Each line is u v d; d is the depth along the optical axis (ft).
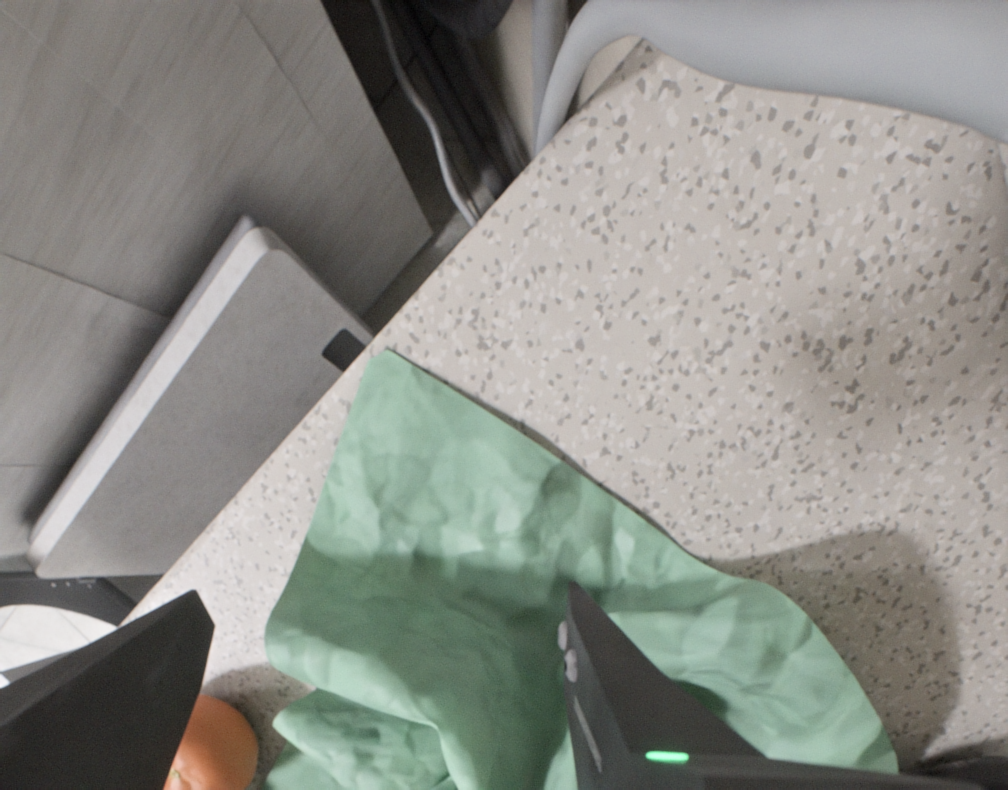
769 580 0.762
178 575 0.896
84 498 2.142
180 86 1.273
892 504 0.694
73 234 1.399
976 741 0.837
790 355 0.633
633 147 0.565
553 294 0.637
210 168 1.512
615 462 0.716
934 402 0.635
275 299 1.845
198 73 1.277
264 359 2.068
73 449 2.149
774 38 0.228
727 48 0.250
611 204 0.590
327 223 2.066
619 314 0.637
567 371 0.673
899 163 0.543
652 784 0.195
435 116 2.548
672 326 0.635
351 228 2.197
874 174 0.550
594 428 0.700
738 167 0.562
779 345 0.630
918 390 0.632
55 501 2.196
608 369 0.666
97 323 1.694
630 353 0.654
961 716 0.820
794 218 0.574
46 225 1.332
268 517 0.823
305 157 1.718
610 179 0.580
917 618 0.759
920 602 0.748
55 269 1.446
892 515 0.700
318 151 1.734
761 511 0.720
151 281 1.710
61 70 1.091
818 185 0.560
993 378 0.616
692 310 0.625
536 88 1.415
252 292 1.760
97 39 1.086
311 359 2.240
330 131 1.706
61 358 1.712
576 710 0.327
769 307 0.614
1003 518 0.683
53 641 4.439
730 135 0.551
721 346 0.638
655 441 0.697
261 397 2.256
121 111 1.233
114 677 0.333
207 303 1.749
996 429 0.639
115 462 2.060
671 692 0.250
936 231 0.564
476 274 0.638
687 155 0.563
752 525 0.730
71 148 1.225
